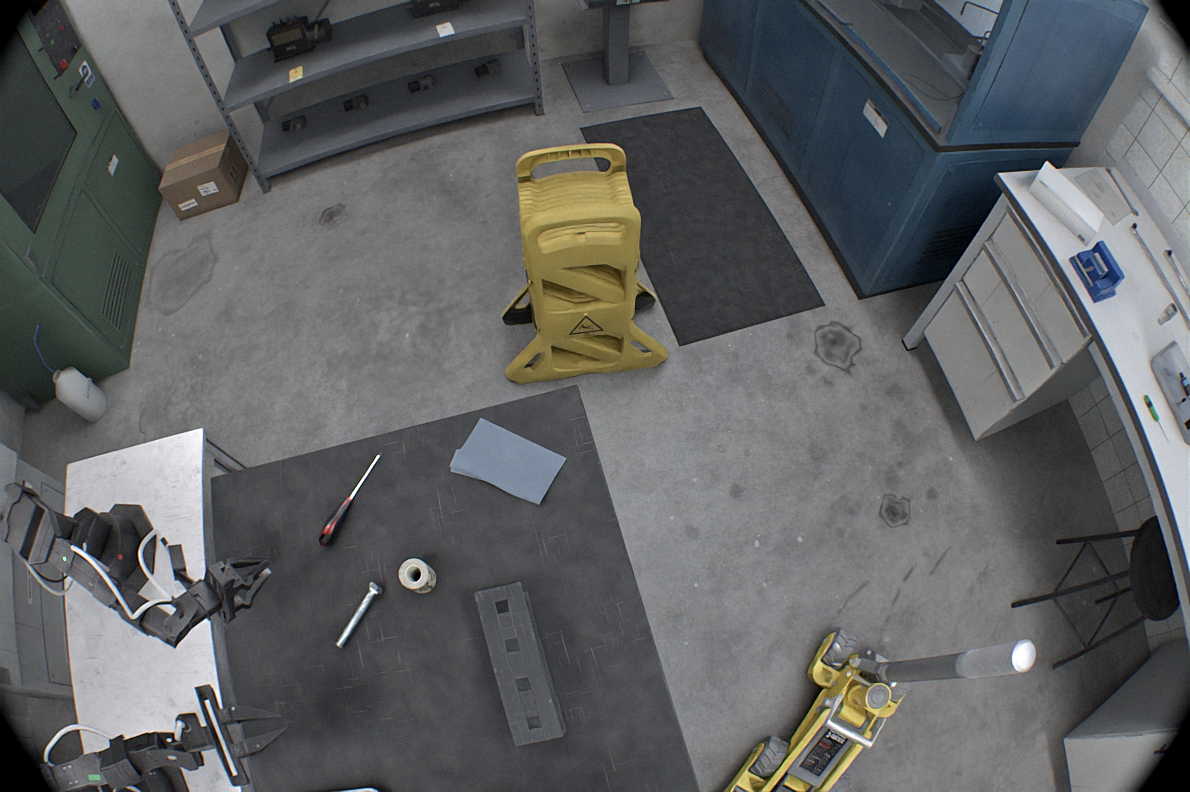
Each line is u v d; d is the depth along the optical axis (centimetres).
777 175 252.5
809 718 152.1
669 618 174.2
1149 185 130.9
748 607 174.8
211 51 217.6
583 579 95.4
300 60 218.6
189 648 89.5
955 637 165.2
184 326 224.2
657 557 182.7
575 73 285.4
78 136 174.3
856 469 193.3
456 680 87.9
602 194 155.5
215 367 214.7
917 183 163.2
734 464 195.4
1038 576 171.3
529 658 82.0
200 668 87.9
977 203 174.7
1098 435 185.2
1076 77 122.1
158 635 65.4
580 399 109.8
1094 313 115.1
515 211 243.8
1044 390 151.9
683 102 275.1
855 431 199.4
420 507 100.9
